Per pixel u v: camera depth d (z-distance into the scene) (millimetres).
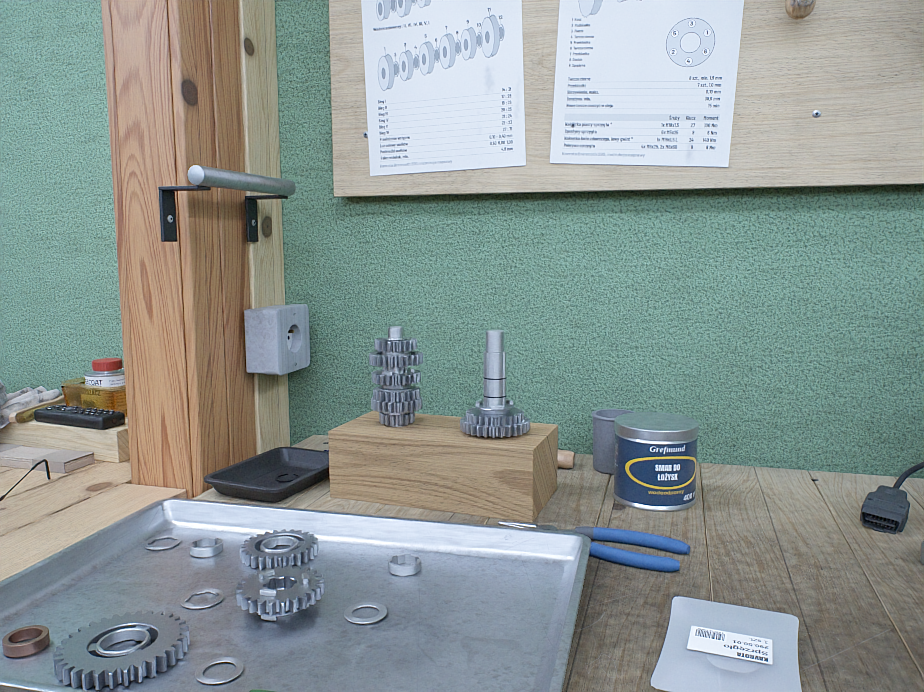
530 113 932
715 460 955
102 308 1183
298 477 883
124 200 896
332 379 1089
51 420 1063
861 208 874
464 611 565
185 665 494
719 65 866
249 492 808
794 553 675
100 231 1165
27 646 504
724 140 874
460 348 1030
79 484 940
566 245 973
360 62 984
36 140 1177
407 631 536
